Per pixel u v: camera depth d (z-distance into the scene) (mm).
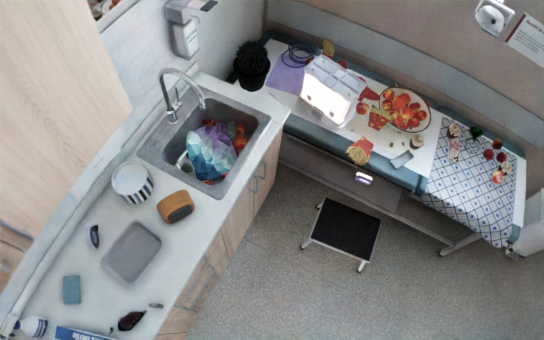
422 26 1492
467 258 2043
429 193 1510
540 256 2037
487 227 1450
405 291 1940
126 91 1123
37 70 433
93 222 1172
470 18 1300
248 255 2034
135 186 1173
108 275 1082
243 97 1475
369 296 1927
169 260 1123
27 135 469
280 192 2244
